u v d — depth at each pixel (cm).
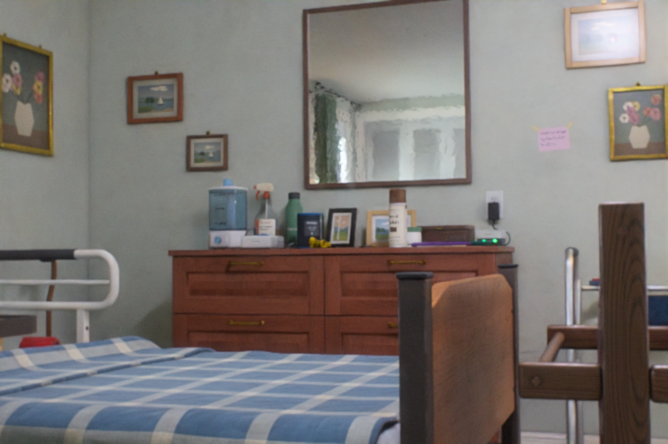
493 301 183.2
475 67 370.7
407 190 378.1
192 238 408.8
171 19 415.5
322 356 217.8
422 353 121.5
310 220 354.1
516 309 211.0
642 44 348.4
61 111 407.6
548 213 359.7
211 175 406.8
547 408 357.6
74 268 414.5
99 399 160.4
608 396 119.6
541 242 360.3
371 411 143.7
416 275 121.9
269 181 397.8
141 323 415.7
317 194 390.6
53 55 402.9
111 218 422.3
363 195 384.1
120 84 422.9
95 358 217.1
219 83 406.9
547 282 359.1
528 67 363.9
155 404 154.3
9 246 372.0
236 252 349.3
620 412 119.1
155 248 414.6
